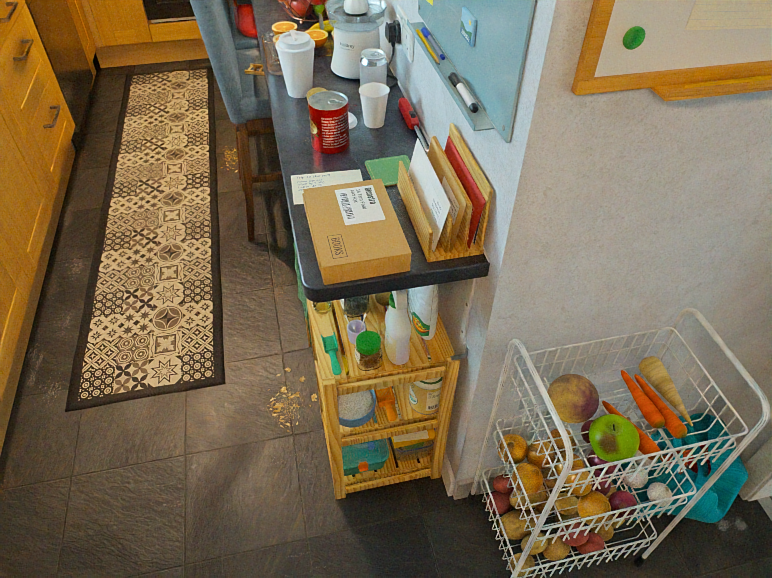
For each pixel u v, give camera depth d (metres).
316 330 1.420
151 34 3.460
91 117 3.172
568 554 1.518
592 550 1.486
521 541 1.624
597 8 0.728
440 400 1.468
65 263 2.375
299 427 1.866
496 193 1.018
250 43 2.342
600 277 1.139
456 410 1.519
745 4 0.775
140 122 3.135
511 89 0.874
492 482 1.677
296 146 1.365
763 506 1.697
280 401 1.932
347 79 1.599
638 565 1.570
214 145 2.987
